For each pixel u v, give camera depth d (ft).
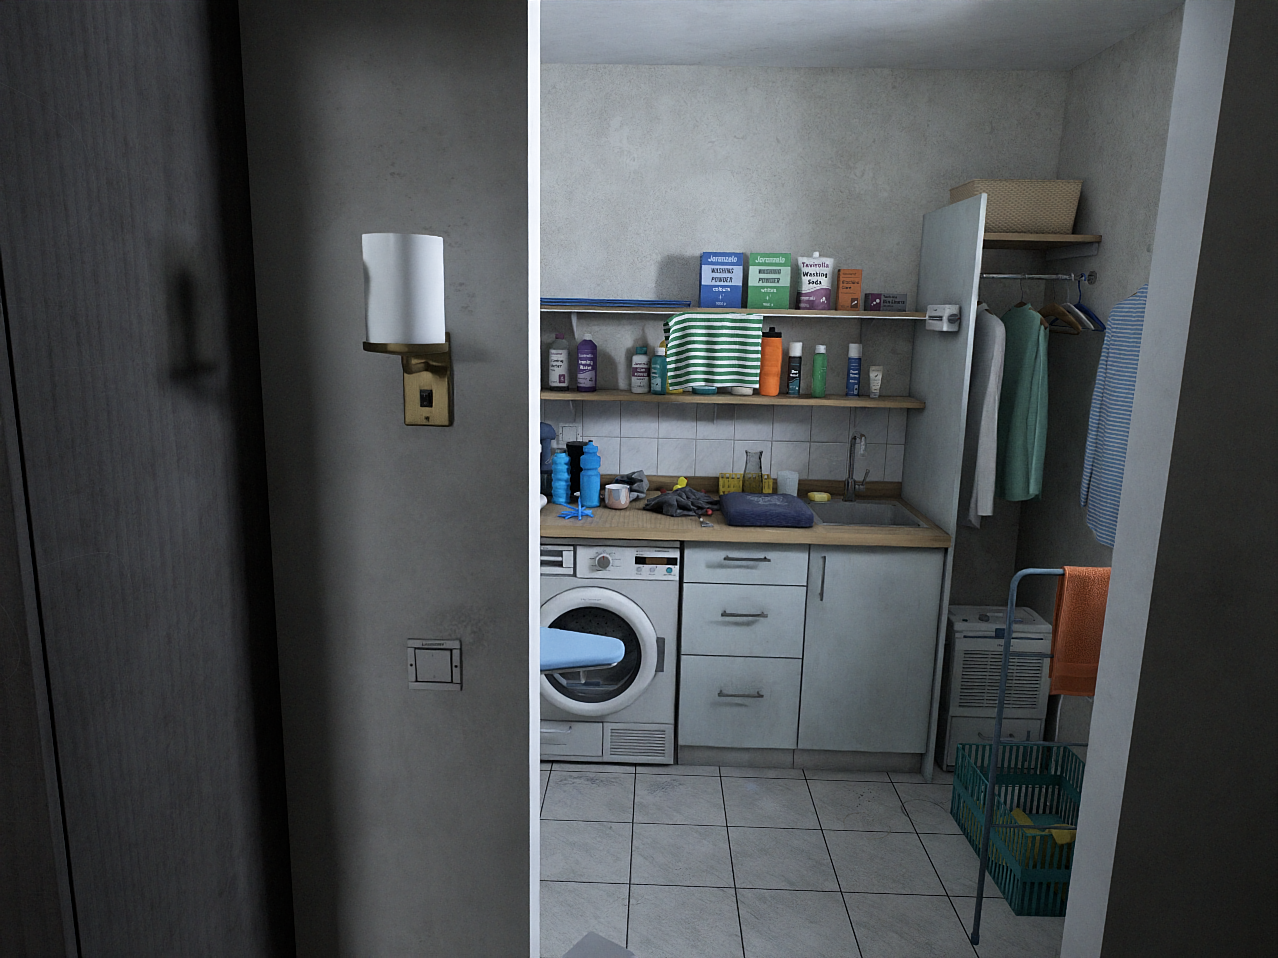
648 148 10.585
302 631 4.490
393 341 3.663
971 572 11.481
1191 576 4.297
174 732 3.540
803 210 10.670
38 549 2.728
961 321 9.188
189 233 3.555
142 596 3.293
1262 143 3.907
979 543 11.403
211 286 3.740
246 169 4.028
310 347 4.208
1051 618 10.350
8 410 2.595
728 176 10.619
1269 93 3.867
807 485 11.269
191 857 3.698
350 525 4.374
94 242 2.959
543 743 10.107
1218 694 4.410
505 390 4.220
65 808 2.887
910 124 10.445
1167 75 8.253
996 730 7.037
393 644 4.489
